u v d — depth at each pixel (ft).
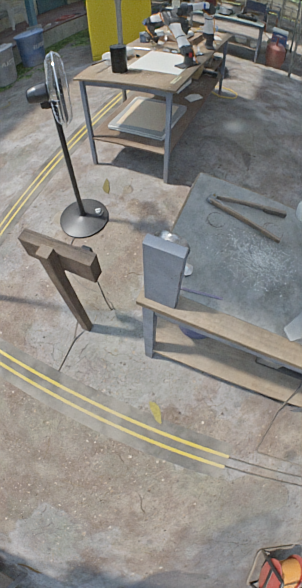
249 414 4.760
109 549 3.774
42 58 10.631
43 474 4.389
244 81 9.422
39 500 4.169
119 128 6.305
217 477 4.324
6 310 5.646
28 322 5.538
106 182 6.872
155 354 5.257
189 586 3.328
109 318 5.541
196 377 5.073
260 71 10.098
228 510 4.045
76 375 5.129
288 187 6.828
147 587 3.356
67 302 4.276
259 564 3.426
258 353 3.028
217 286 3.134
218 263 3.243
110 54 4.340
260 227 3.348
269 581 2.726
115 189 6.793
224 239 3.367
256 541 3.693
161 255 2.247
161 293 2.842
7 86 9.932
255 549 3.610
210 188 3.689
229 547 3.695
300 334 2.877
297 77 10.246
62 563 3.585
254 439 4.569
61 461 4.502
